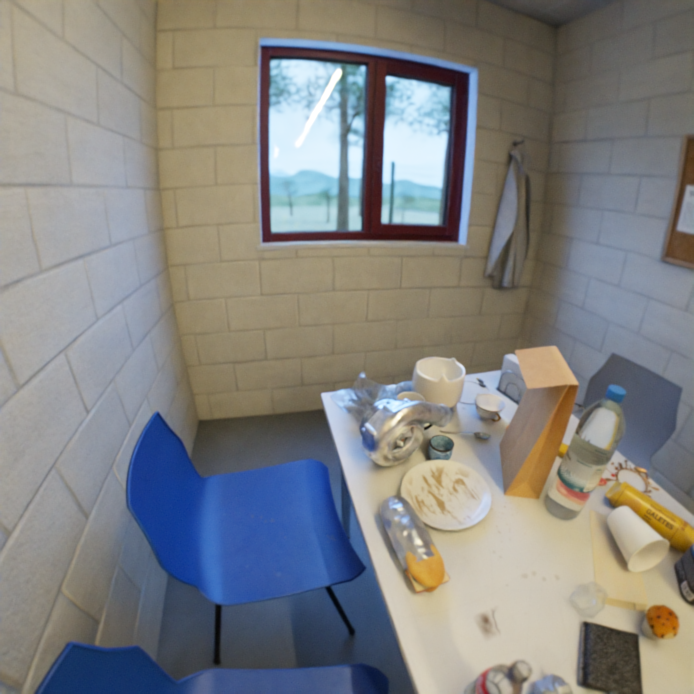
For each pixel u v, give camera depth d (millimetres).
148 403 1202
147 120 1171
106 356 890
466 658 365
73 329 716
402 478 725
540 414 618
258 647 846
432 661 365
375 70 1504
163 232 1492
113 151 903
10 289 487
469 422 919
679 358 1195
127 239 1073
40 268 584
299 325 1901
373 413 748
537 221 2004
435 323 2119
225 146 1425
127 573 762
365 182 1754
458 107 1661
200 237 1571
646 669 297
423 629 413
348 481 715
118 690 322
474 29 1418
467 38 1435
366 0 1258
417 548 509
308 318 1896
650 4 934
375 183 1747
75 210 715
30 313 547
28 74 449
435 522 597
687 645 309
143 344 1203
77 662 280
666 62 975
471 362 2330
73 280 721
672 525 476
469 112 1688
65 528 555
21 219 507
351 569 742
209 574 694
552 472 719
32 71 459
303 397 2099
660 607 342
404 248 1867
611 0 1087
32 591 403
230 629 891
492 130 1693
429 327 2120
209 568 712
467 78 1616
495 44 1474
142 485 631
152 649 747
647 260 1319
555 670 329
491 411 885
